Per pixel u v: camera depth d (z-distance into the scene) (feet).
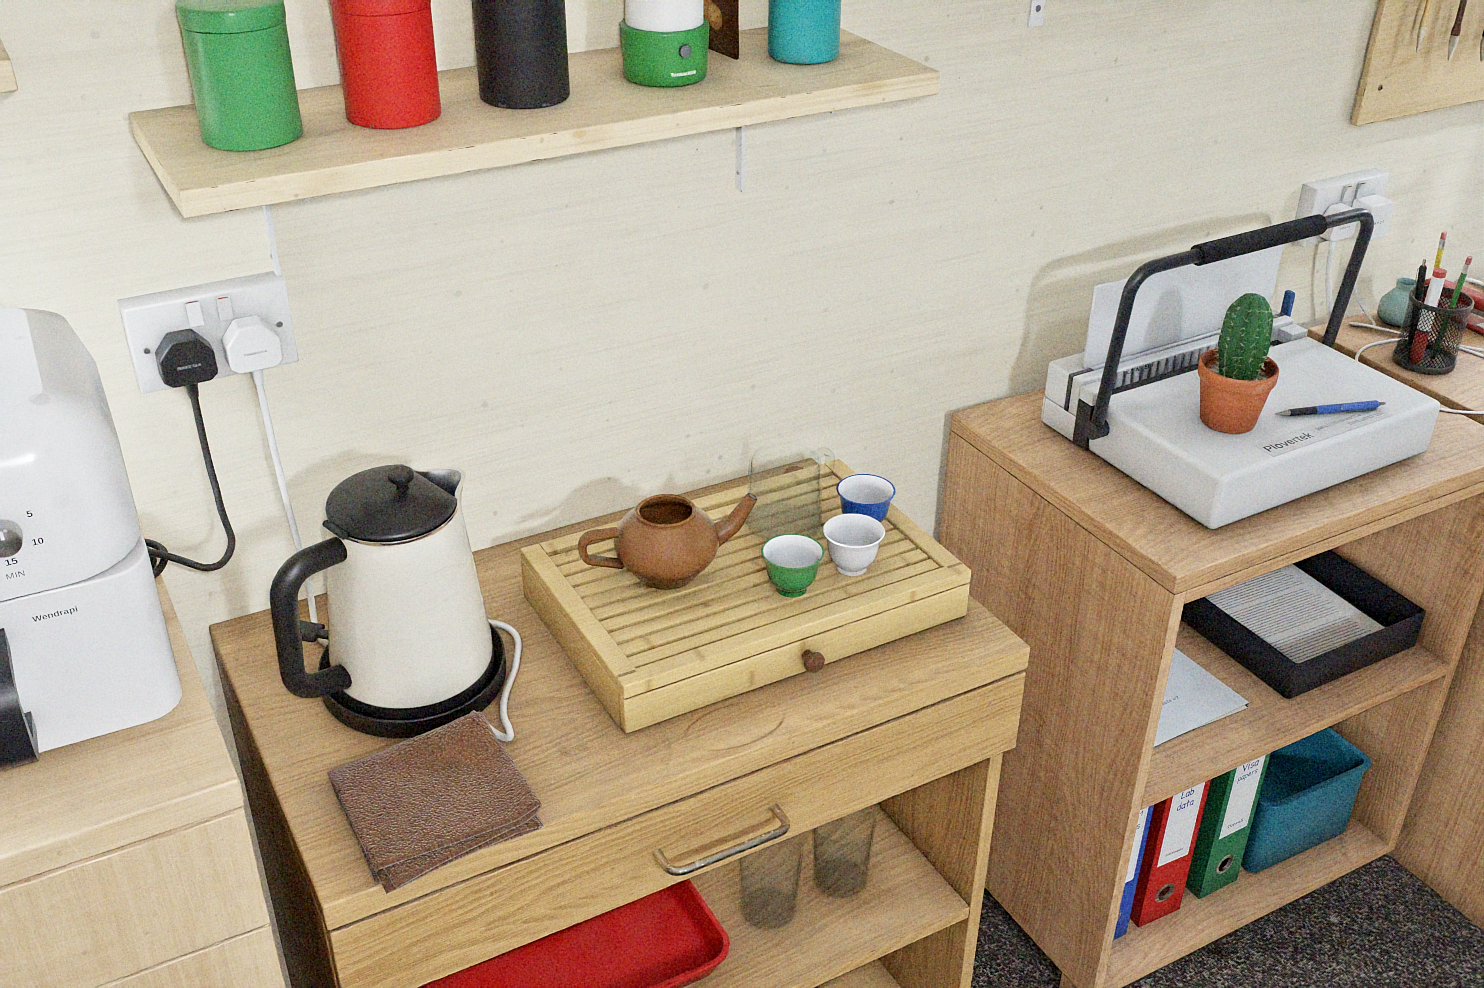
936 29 5.359
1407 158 7.044
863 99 4.479
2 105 3.984
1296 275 7.054
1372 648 6.525
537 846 4.281
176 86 4.178
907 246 5.780
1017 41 5.566
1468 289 7.040
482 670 4.658
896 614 4.936
